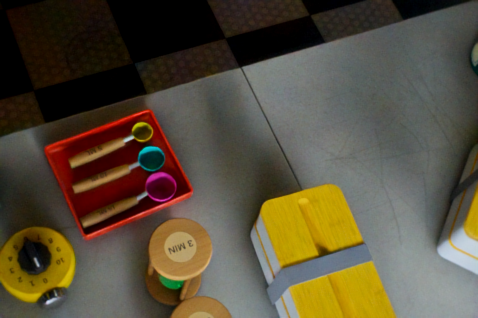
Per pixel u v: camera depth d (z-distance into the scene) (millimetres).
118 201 851
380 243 898
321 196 809
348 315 757
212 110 947
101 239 845
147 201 871
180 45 2085
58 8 2078
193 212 878
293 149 939
